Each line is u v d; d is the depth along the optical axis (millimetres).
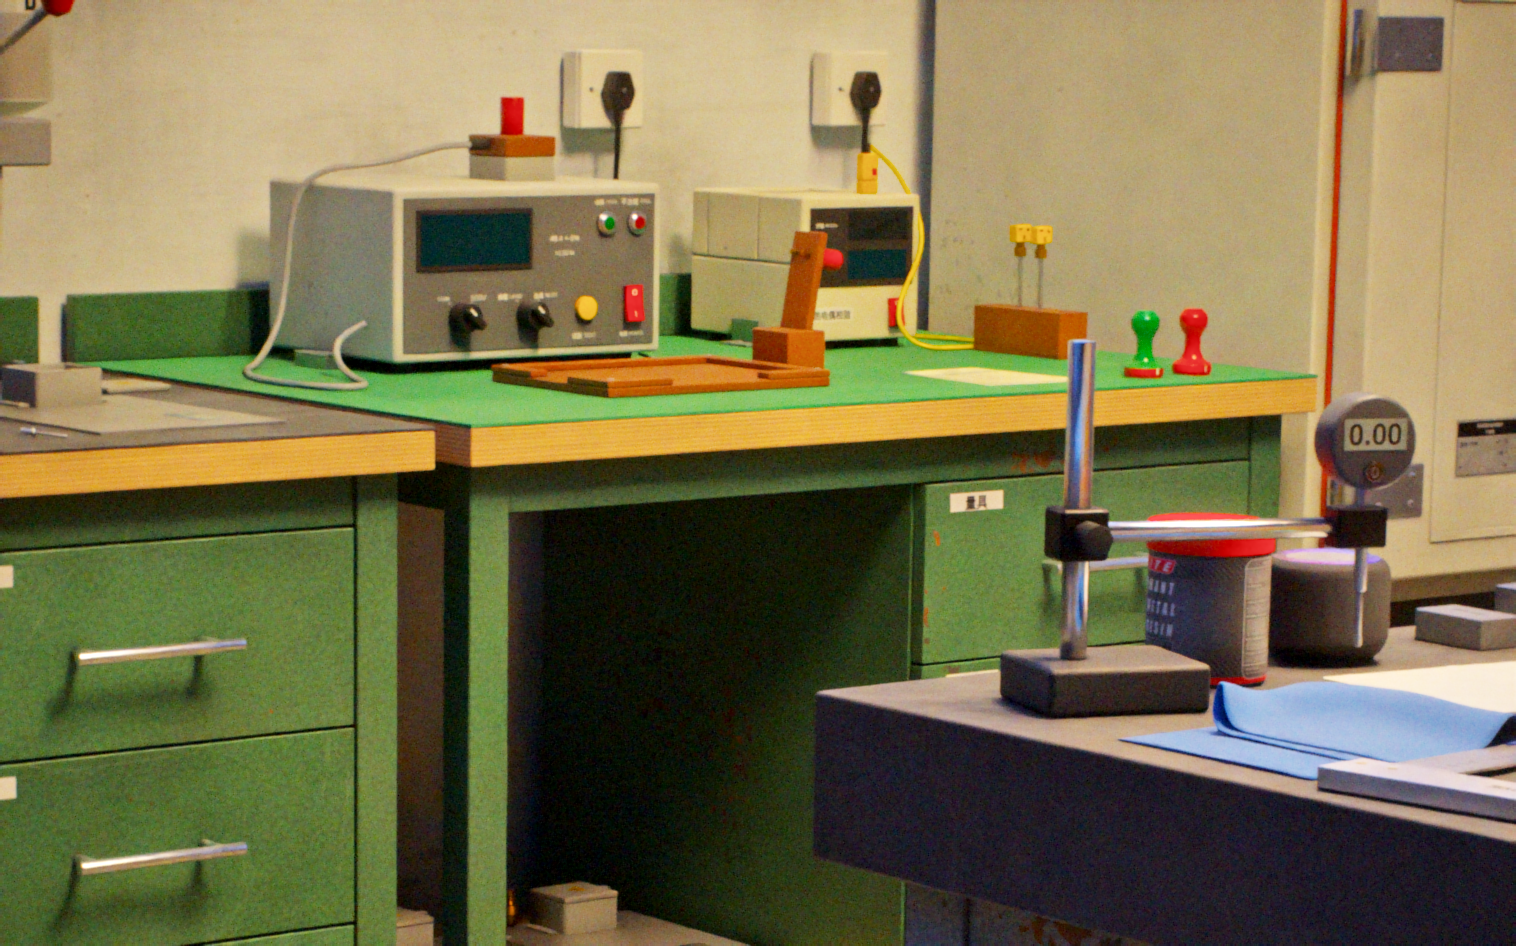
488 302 4608
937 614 4520
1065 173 5101
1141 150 4999
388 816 4134
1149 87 4979
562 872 5043
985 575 4552
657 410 4246
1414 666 2737
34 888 3909
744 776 4762
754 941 4779
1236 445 4755
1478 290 4883
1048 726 2493
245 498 3988
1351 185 4781
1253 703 2486
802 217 4905
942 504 4500
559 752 5024
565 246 4658
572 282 4671
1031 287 5166
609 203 4685
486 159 4726
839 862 2599
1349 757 2389
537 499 4190
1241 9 4855
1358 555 2602
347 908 4121
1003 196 5187
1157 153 4980
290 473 3972
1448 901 2224
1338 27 4772
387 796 4130
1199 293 4951
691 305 5131
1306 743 2423
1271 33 4823
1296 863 2305
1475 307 4885
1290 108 4812
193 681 3978
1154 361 4692
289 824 4066
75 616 3892
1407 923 2248
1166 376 4711
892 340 5034
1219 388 4677
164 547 3937
